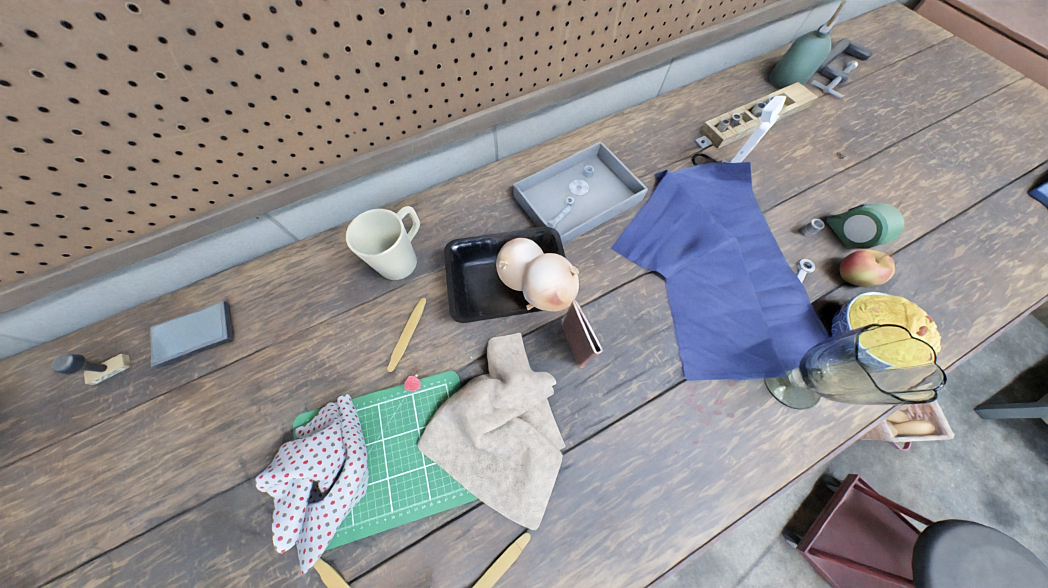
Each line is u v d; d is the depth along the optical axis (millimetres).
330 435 401
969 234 594
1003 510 1190
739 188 630
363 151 498
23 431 471
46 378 500
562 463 453
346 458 397
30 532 424
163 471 451
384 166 526
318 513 372
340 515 376
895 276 562
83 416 479
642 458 455
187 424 474
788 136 689
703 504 434
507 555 409
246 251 567
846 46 781
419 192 637
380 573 407
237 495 440
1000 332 526
